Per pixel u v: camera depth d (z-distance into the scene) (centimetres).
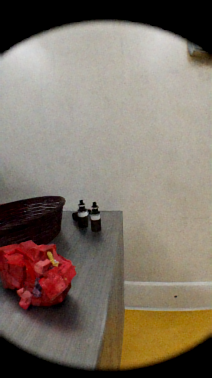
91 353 12.3
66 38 53.0
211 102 51.5
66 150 64.4
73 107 59.7
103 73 54.9
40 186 70.2
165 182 61.3
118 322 32.0
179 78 51.3
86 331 14.6
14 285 18.5
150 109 55.7
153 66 51.7
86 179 66.0
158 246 68.4
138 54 51.3
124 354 53.9
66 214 51.0
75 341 13.5
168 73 51.5
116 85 55.4
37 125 63.6
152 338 59.9
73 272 17.8
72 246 31.7
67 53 54.6
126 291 75.0
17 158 68.7
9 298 18.7
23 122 64.2
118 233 36.3
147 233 67.7
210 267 67.0
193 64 49.0
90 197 67.7
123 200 65.8
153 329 64.2
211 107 51.9
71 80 57.2
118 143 60.5
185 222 63.9
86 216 40.0
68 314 16.7
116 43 51.2
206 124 53.7
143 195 63.9
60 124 62.1
